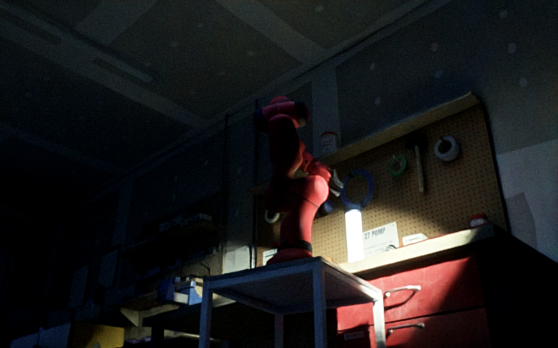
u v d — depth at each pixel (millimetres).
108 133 4489
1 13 3246
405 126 2862
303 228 1868
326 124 3442
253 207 3652
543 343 1907
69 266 5419
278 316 2056
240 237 3676
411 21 3216
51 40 3463
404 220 2759
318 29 3381
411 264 1930
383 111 3137
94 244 5189
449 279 1809
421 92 2986
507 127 2553
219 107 4152
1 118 4278
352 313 2039
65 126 4389
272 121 1984
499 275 1705
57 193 5541
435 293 1828
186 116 4263
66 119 4295
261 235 3495
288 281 1741
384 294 1929
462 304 1749
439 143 2702
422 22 3152
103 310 4653
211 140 4334
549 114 2429
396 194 2848
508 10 2763
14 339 4646
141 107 4148
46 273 5530
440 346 1754
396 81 3143
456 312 1754
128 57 3617
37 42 3479
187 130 4452
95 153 4793
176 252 4124
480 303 1708
